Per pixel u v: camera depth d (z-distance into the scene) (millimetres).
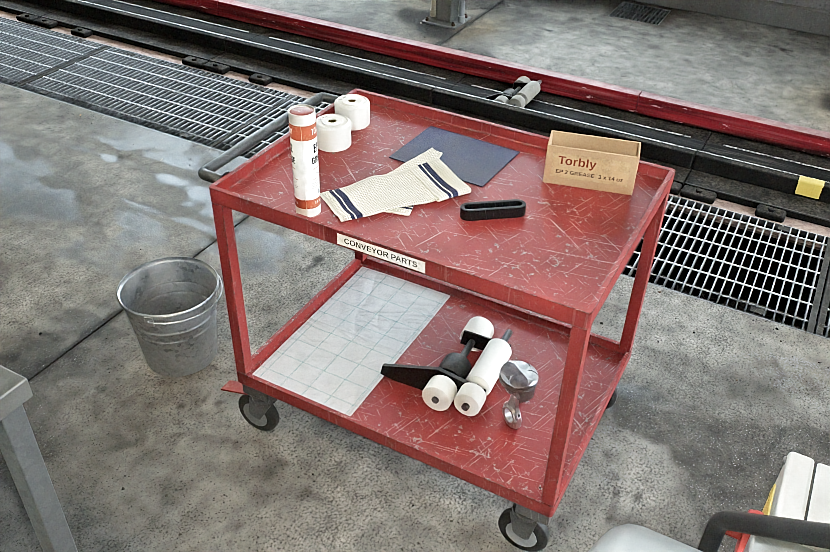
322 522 1980
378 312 2313
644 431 2244
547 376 2121
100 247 2881
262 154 1871
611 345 2201
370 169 1881
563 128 3562
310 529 1963
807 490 748
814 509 731
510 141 2010
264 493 2045
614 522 2001
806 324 3531
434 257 1607
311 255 2874
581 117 3749
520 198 1794
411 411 2010
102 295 2665
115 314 2590
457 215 1732
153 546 1915
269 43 4385
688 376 2425
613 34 4706
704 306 2696
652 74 4249
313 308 2316
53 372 2372
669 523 2003
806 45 4640
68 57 4251
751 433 2248
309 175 1653
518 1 5134
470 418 1996
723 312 2673
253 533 1951
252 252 2879
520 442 1938
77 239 2917
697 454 2182
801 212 3128
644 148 3430
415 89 3826
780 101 4017
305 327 2253
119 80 4036
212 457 2134
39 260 2810
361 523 1981
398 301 2356
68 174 3282
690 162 3365
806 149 3488
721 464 2157
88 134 3561
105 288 2695
